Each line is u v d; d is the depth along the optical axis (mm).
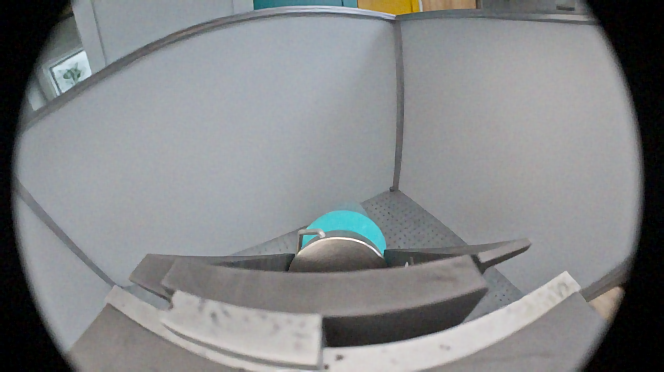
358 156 720
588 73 106
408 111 669
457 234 619
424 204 757
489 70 323
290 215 707
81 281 263
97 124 249
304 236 151
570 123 174
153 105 335
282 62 452
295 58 461
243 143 514
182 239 541
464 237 588
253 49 399
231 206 583
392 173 852
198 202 521
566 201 216
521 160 328
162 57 289
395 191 884
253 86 451
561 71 153
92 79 186
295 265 99
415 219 727
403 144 763
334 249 97
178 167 446
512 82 278
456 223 615
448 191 618
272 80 466
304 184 672
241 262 54
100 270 370
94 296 293
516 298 343
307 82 511
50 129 155
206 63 361
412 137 702
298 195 682
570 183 201
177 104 372
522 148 316
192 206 516
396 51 564
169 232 505
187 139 428
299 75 491
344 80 555
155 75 302
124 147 328
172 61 310
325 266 97
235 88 432
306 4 451
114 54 237
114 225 376
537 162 282
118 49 238
